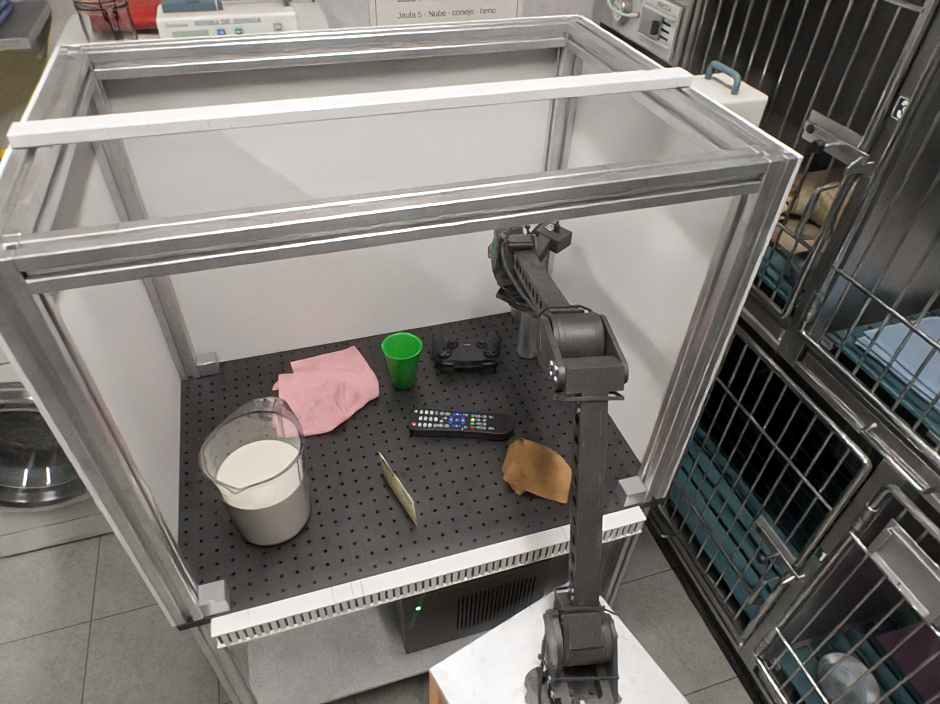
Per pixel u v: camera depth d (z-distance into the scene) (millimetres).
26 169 683
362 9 1769
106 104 996
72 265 574
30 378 627
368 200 637
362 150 1200
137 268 585
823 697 1315
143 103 1038
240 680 1185
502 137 1268
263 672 1469
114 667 1686
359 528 1120
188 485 1177
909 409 1066
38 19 1440
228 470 1046
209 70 1000
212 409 1321
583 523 782
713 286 876
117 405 898
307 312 1404
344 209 621
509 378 1416
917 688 1481
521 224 681
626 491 1149
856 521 1144
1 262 545
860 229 1050
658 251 1050
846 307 1198
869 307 1221
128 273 586
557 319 796
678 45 1401
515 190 659
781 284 1317
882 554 1096
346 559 1075
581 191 676
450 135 1233
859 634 1577
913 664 1520
